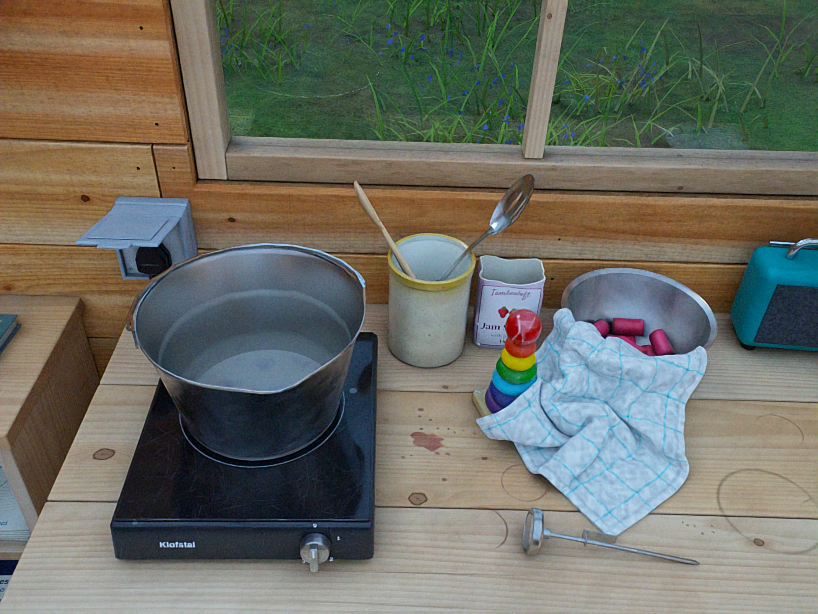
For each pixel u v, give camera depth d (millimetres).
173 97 1050
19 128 1080
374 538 914
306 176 1154
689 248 1200
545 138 1129
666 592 872
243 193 1142
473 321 1193
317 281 992
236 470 905
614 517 943
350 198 1146
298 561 887
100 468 983
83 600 844
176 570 874
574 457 978
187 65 1050
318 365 1039
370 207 1039
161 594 851
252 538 860
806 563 909
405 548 905
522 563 894
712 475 1005
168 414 970
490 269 1166
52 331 1184
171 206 1124
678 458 987
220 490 882
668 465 1007
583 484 977
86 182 1132
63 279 1241
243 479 895
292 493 881
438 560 894
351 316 947
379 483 977
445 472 994
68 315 1215
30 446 1115
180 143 1092
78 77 1034
